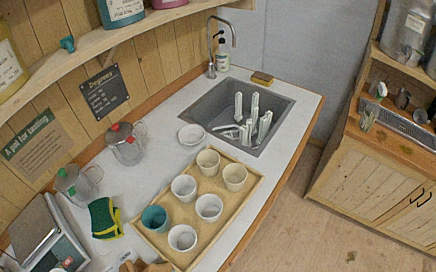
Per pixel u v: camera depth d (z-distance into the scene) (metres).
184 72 0.862
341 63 1.167
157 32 0.643
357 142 0.817
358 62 1.079
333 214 1.287
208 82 0.917
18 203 0.383
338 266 1.008
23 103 0.236
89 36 0.390
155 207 0.450
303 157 1.677
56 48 0.375
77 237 0.423
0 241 0.309
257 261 1.113
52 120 0.443
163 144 0.664
